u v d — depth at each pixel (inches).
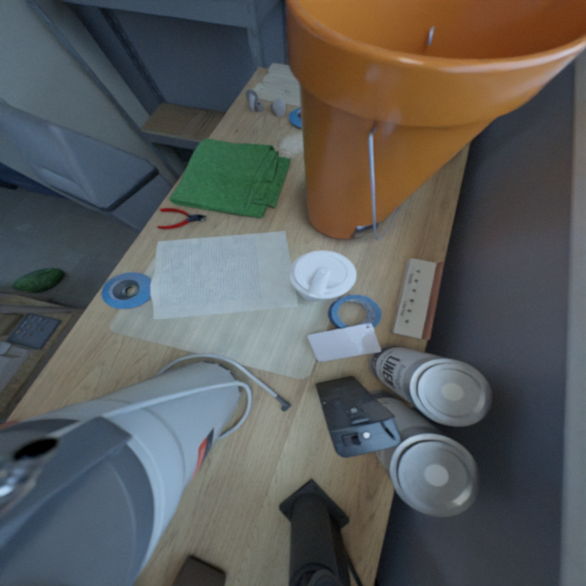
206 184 15.27
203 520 10.40
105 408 5.52
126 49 30.20
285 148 17.52
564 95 11.50
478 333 10.83
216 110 36.58
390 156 6.69
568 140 10.21
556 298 8.08
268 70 20.45
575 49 4.26
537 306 8.62
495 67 4.10
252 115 18.64
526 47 6.17
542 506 6.30
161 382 8.06
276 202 15.71
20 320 40.01
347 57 4.42
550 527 5.99
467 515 8.10
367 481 10.87
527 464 7.00
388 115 5.17
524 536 6.42
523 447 7.27
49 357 39.74
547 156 11.01
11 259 50.90
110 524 3.90
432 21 7.07
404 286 13.51
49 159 22.37
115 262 50.74
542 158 11.27
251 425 11.60
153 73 33.40
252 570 9.86
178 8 19.10
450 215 15.63
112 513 3.94
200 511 10.50
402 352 10.36
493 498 7.52
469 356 10.81
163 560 9.96
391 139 6.05
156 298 13.33
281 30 24.87
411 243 14.93
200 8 18.76
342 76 4.78
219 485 10.81
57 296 48.20
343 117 5.90
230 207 14.95
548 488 6.33
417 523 9.96
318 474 10.96
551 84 12.77
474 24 6.77
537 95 13.59
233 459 11.14
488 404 7.57
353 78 4.71
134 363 12.54
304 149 8.85
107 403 5.78
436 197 16.10
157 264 14.22
